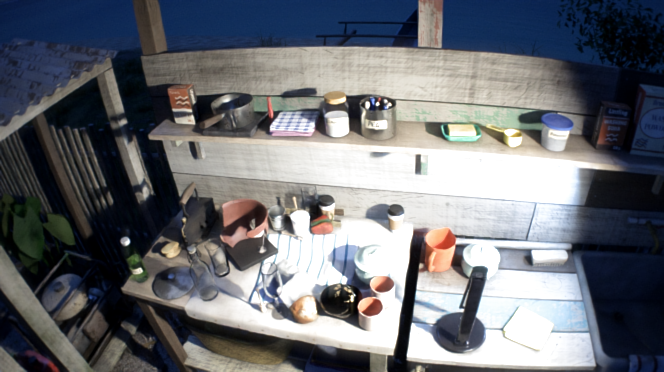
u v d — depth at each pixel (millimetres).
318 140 1362
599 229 1492
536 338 1220
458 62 1282
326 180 1674
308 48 1376
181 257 1584
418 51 1295
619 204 1405
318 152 1608
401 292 1374
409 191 1611
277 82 1477
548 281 1433
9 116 1133
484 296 1424
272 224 1652
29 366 1435
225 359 1777
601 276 1559
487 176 1491
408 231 1626
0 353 1114
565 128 1158
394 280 1414
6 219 2152
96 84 6098
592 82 1189
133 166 1897
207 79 1534
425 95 1376
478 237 1829
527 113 1316
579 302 1325
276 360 1720
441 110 1392
